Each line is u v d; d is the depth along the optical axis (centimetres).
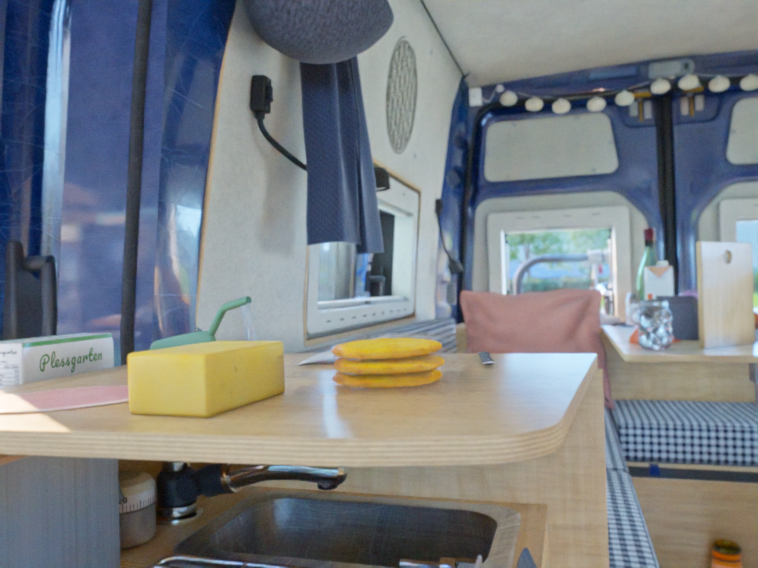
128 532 60.4
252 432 35.8
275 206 108.6
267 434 35.2
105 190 77.9
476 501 71.4
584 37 211.8
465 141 253.0
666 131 240.7
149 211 76.2
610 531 100.6
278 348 48.4
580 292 216.5
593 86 244.2
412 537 69.7
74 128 79.2
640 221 245.2
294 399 46.3
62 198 87.3
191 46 82.8
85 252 78.7
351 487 75.9
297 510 73.6
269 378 47.1
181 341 67.2
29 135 80.4
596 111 248.4
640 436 177.8
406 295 205.9
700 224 239.5
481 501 71.4
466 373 57.6
